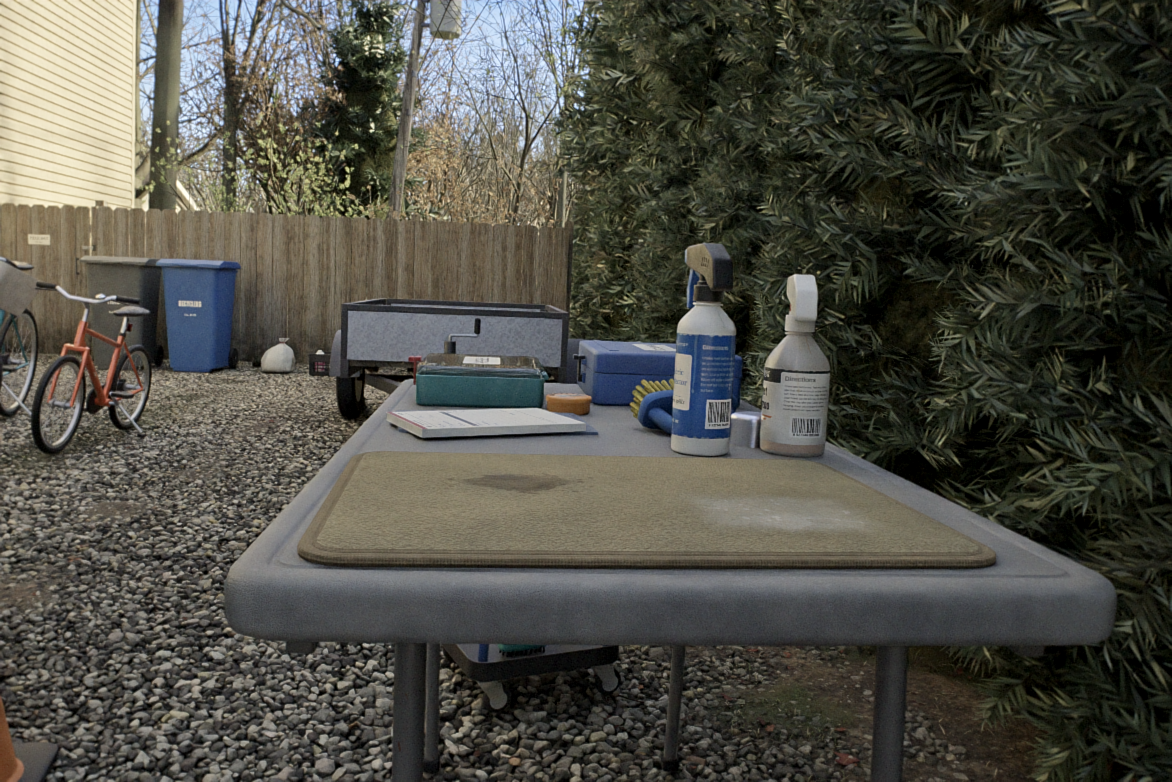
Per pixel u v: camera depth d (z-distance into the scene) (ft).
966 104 7.668
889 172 7.903
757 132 12.349
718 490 2.766
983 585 2.041
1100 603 2.045
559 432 3.861
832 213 7.955
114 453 15.490
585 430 3.884
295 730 6.281
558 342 17.158
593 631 1.940
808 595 1.981
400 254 30.280
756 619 1.969
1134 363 5.574
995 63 7.053
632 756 6.158
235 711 6.612
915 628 2.004
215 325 27.825
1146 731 4.725
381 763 5.920
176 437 17.061
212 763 5.828
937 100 7.902
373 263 30.236
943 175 7.074
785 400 3.543
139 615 8.242
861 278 7.804
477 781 5.743
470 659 6.524
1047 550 2.347
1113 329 5.681
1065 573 2.153
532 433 3.840
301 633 1.888
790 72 9.997
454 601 1.907
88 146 37.250
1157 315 5.132
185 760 5.823
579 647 7.167
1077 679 6.000
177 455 15.411
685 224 18.499
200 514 11.780
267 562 1.996
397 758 2.339
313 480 2.808
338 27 84.271
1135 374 5.326
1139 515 5.511
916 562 2.134
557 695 7.087
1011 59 6.771
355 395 19.742
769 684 7.376
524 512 2.398
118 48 39.672
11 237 29.132
